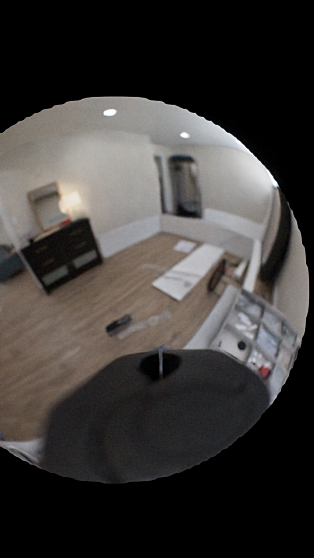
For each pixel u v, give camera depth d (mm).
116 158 1669
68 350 1146
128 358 69
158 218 2663
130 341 1101
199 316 1098
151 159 1972
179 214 3378
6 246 6078
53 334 1324
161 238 2548
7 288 2562
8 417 586
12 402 733
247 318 267
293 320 266
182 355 60
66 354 1116
